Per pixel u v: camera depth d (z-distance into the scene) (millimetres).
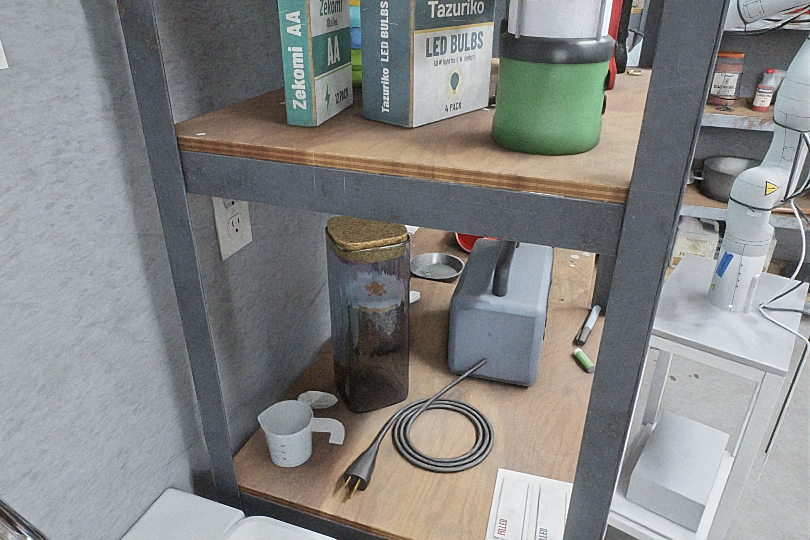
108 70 553
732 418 2104
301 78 539
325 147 501
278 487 731
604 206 428
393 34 527
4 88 463
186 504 707
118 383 630
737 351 1214
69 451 583
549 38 448
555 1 437
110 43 550
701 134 2861
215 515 693
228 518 690
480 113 618
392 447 792
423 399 870
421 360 966
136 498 687
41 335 531
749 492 1809
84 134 539
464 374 875
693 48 363
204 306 611
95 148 553
